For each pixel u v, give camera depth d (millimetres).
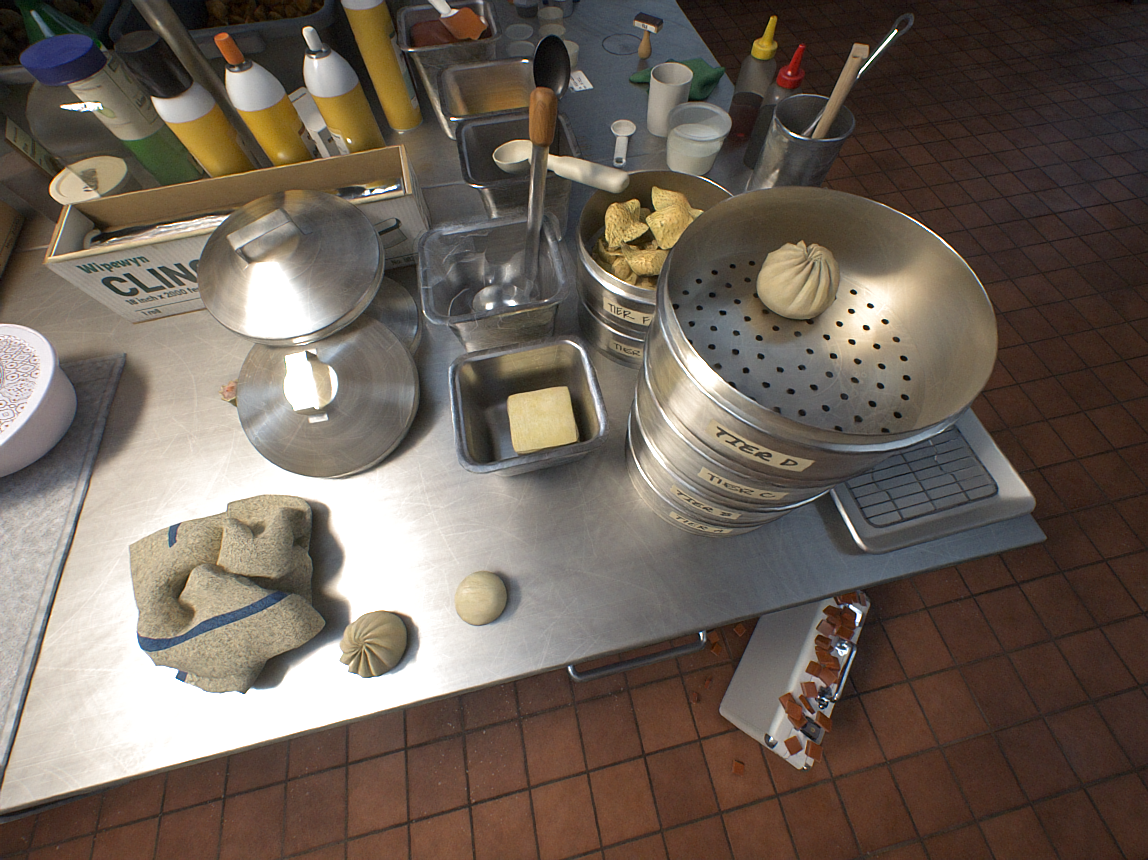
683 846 1082
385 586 507
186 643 414
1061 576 1352
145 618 415
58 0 887
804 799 1120
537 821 1106
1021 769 1142
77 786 427
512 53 1029
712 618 488
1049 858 1065
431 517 542
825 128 651
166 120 581
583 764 1156
